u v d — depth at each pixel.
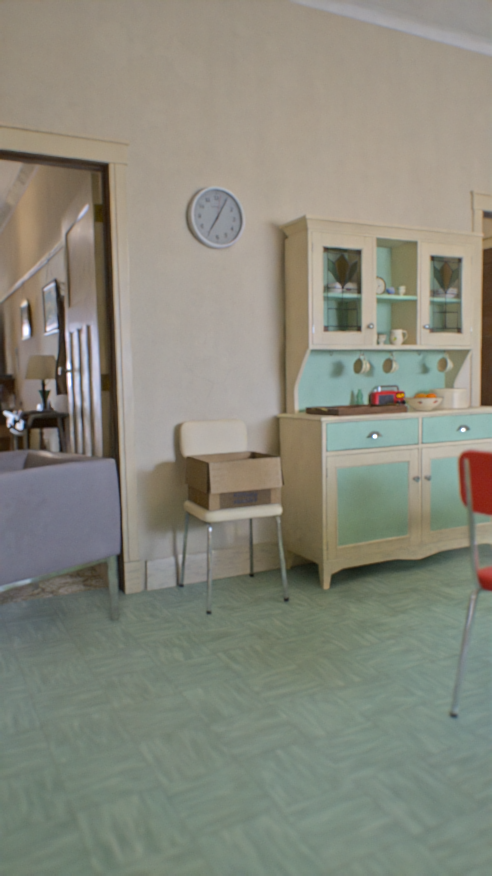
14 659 2.528
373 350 3.775
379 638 2.660
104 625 2.856
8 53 2.854
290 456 3.487
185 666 2.438
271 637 2.691
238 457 3.305
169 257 3.249
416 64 3.829
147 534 3.309
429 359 3.991
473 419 3.633
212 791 1.704
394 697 2.176
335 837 1.527
